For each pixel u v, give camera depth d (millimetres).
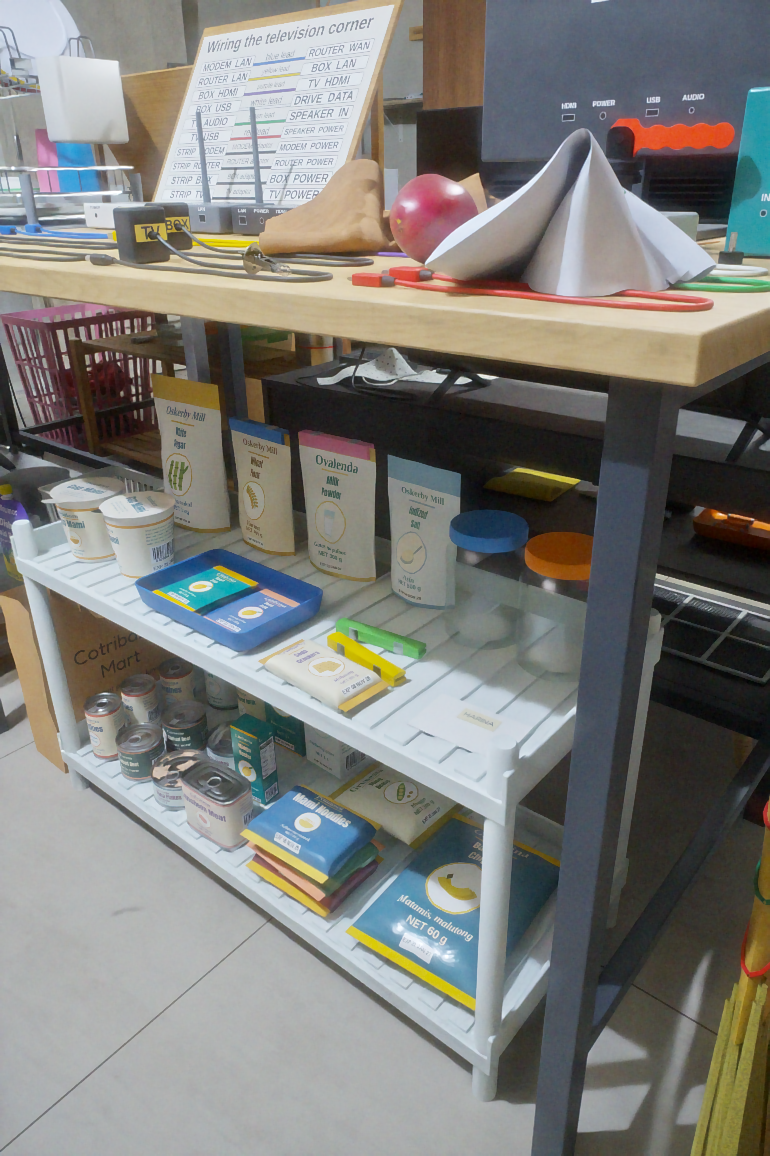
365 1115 845
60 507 1072
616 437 478
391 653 896
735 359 444
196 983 987
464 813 1133
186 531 1205
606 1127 831
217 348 2479
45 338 2979
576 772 589
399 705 802
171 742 1250
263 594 1001
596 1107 849
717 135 678
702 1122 666
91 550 1097
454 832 1050
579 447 1276
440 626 940
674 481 1198
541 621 948
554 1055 720
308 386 1611
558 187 499
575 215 495
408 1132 829
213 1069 891
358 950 942
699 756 1356
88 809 1262
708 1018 936
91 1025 939
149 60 3572
